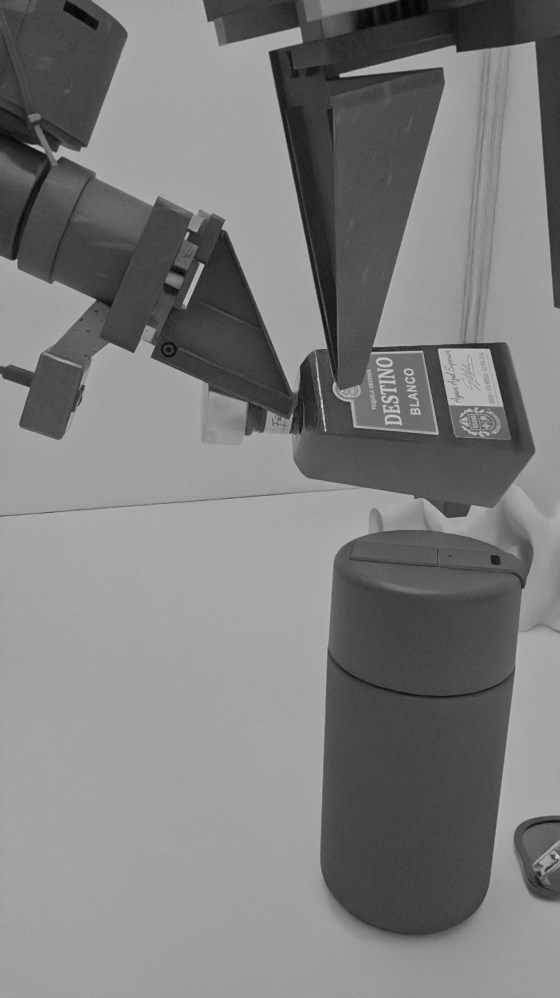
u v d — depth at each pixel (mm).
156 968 357
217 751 508
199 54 848
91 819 446
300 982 352
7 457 892
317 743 519
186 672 597
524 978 358
